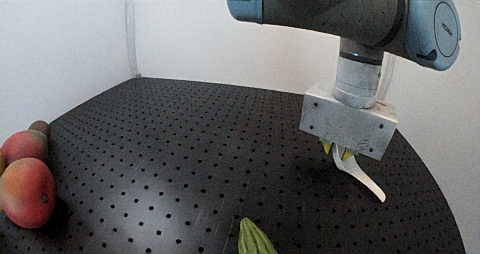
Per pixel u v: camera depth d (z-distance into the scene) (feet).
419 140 0.740
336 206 0.547
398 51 0.244
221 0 1.455
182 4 1.557
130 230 0.438
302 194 0.629
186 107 1.338
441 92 0.515
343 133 0.632
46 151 0.554
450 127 0.408
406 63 0.946
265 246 0.367
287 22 0.303
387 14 0.184
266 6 0.268
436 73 0.557
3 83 0.416
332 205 0.555
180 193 0.630
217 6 1.495
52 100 0.984
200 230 0.488
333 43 1.362
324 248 0.392
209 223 0.517
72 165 0.643
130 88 1.737
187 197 0.615
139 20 1.755
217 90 1.698
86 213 0.437
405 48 0.215
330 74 1.513
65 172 0.585
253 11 0.289
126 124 1.069
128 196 0.573
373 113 0.501
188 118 1.184
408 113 0.928
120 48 1.777
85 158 0.715
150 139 0.942
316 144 0.944
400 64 1.044
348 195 0.586
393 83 1.182
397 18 0.178
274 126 1.124
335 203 0.562
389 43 0.236
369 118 0.518
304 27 0.310
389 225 0.379
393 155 0.777
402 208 0.422
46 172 0.370
